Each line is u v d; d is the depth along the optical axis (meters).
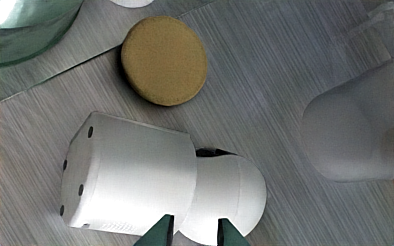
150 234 0.239
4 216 0.406
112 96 0.462
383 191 0.571
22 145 0.422
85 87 0.453
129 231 0.392
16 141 0.420
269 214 0.506
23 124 0.425
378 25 0.607
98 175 0.358
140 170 0.371
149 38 0.464
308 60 0.562
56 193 0.426
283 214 0.512
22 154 0.420
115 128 0.378
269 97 0.532
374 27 0.614
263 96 0.529
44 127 0.432
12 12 0.538
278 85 0.539
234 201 0.400
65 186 0.410
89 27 0.768
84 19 0.767
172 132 0.410
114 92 0.463
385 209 0.568
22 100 0.429
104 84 0.461
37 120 0.431
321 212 0.532
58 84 0.444
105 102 0.458
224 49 0.520
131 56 0.454
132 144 0.375
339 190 0.546
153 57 0.463
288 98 0.542
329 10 0.589
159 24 0.471
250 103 0.521
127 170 0.367
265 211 0.504
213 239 0.413
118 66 0.470
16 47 0.648
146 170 0.373
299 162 0.532
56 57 0.738
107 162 0.361
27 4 0.528
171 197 0.381
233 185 0.401
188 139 0.409
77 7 0.652
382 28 0.604
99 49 0.768
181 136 0.409
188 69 0.478
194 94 0.477
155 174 0.375
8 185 0.412
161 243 0.224
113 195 0.364
